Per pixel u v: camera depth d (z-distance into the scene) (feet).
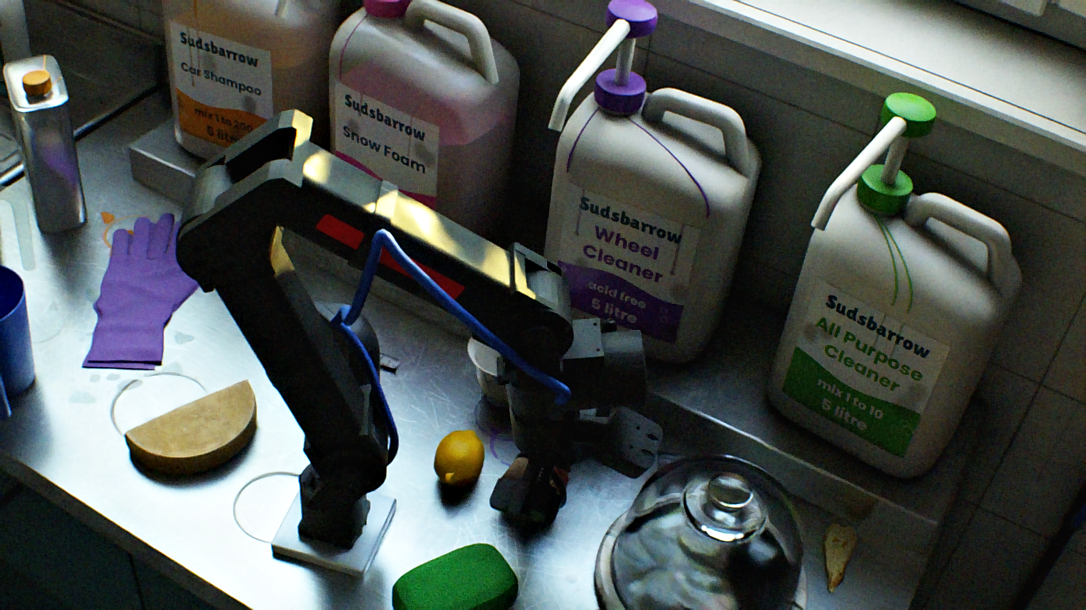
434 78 4.037
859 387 3.807
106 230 4.715
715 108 3.768
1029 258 3.864
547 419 3.379
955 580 4.819
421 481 3.964
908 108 3.424
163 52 5.450
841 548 3.892
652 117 3.863
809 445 4.021
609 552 3.763
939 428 3.762
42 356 4.189
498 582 3.546
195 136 4.751
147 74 5.502
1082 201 3.657
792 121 4.038
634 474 3.461
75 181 4.586
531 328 3.092
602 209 3.922
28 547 4.468
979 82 3.665
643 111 3.876
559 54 4.364
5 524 4.464
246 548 3.697
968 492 4.534
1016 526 4.504
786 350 3.950
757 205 4.301
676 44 4.096
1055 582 4.556
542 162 4.691
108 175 4.974
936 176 3.876
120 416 4.028
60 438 3.929
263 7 4.288
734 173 3.829
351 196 2.874
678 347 4.160
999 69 3.744
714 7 3.839
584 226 3.997
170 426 3.898
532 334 3.106
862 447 3.927
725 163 3.834
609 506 3.965
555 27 4.306
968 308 3.467
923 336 3.558
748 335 4.389
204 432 3.895
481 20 4.452
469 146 4.159
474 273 3.019
